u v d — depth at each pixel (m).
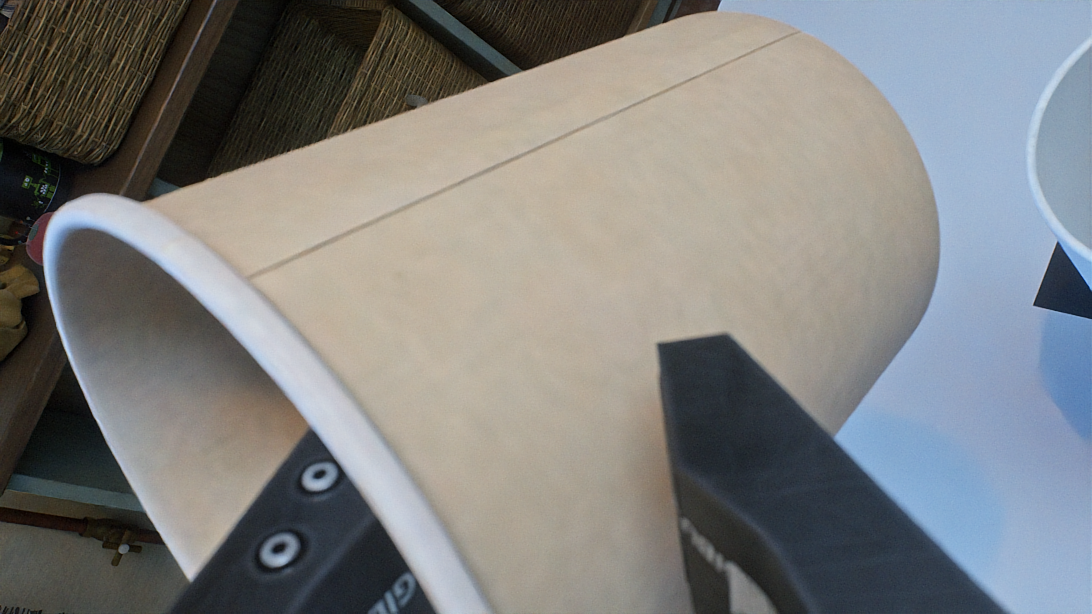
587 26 1.583
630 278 0.127
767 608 0.089
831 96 0.171
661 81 0.158
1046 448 0.434
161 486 0.186
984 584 0.432
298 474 0.102
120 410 0.177
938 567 0.079
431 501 0.099
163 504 0.186
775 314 0.142
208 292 0.100
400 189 0.123
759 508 0.088
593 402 0.116
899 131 0.177
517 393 0.110
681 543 0.105
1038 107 0.284
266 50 1.518
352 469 0.094
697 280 0.133
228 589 0.090
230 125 1.511
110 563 1.605
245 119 1.519
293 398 0.096
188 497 0.189
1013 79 0.503
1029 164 0.280
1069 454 0.428
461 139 0.137
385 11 1.319
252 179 0.128
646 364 0.123
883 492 0.087
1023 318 0.460
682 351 0.108
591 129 0.143
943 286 0.490
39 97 1.050
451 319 0.111
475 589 0.097
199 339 0.183
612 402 0.118
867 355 0.167
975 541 0.440
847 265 0.158
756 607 0.092
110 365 0.172
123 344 0.172
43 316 1.119
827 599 0.079
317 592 0.089
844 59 0.181
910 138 0.179
